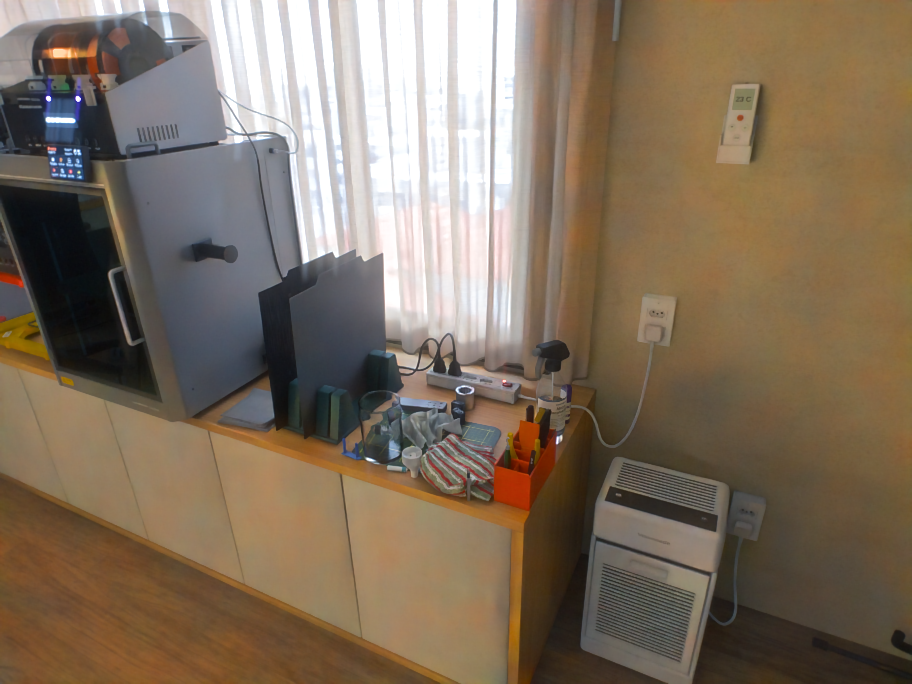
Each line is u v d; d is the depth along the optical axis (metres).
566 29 1.218
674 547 1.247
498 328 1.521
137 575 1.769
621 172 1.322
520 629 1.237
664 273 1.368
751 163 1.202
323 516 1.393
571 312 1.402
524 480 1.112
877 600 1.447
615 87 1.260
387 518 1.290
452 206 1.437
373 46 1.414
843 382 1.287
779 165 1.181
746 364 1.365
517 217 1.432
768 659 1.480
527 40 1.268
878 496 1.349
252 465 1.442
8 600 1.695
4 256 1.658
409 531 1.274
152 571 1.782
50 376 1.720
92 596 1.702
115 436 1.697
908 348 1.206
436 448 1.256
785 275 1.255
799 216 1.200
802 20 1.076
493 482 1.196
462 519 1.185
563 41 1.226
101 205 1.630
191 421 1.480
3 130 1.752
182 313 1.357
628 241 1.376
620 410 1.560
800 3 1.068
